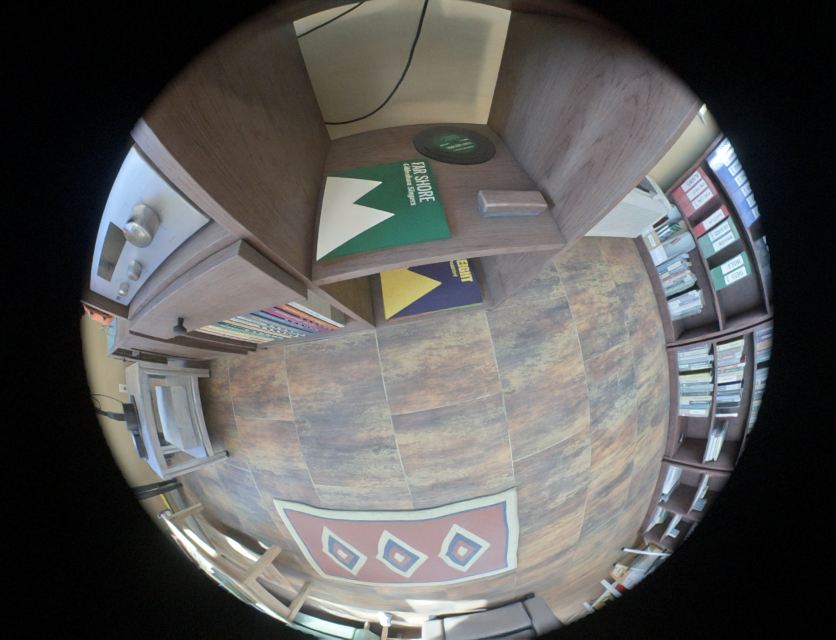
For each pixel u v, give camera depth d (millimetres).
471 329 705
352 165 308
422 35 144
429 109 364
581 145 162
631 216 563
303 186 229
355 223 258
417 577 379
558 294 743
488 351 686
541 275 762
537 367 671
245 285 168
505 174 305
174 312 147
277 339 617
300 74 133
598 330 706
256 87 67
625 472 504
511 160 319
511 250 272
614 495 467
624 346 686
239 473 500
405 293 646
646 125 56
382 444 601
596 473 531
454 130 342
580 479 533
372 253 258
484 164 311
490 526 489
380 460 584
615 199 153
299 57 102
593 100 97
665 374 635
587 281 763
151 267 89
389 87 281
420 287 652
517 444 599
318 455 576
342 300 367
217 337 413
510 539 455
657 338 693
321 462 569
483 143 329
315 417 616
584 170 180
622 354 677
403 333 699
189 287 123
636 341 691
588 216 208
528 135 254
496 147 330
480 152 319
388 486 556
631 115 65
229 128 65
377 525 490
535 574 331
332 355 675
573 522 453
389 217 261
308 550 394
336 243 250
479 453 594
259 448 558
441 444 604
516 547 433
